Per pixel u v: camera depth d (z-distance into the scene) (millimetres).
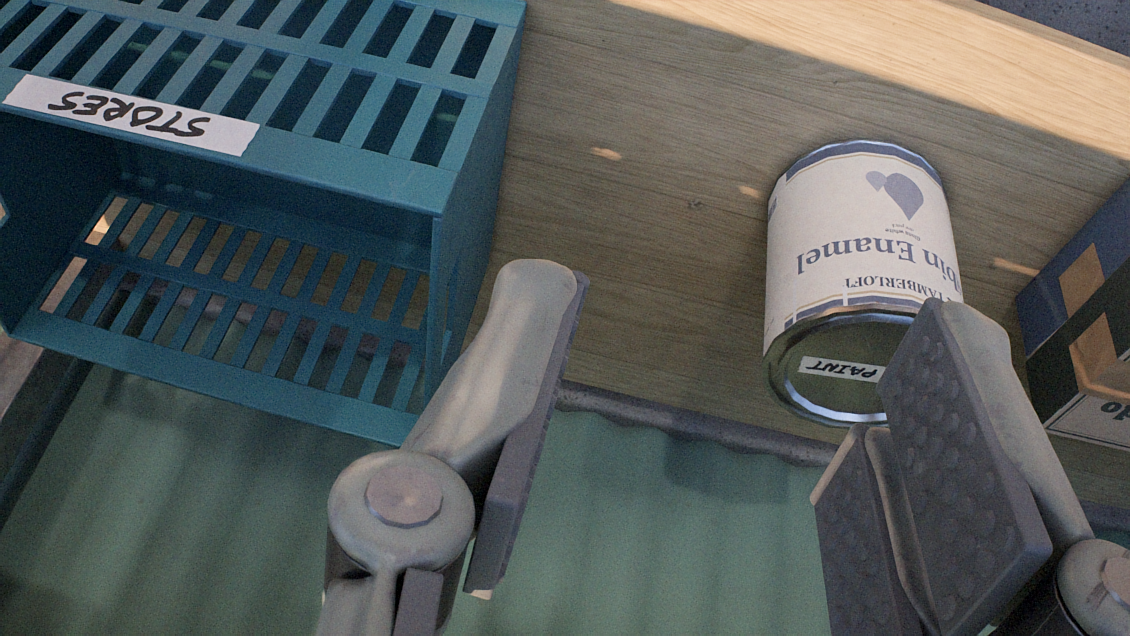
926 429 107
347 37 625
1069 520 82
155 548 810
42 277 696
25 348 793
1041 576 85
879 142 617
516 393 97
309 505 868
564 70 624
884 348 550
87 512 811
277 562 819
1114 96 545
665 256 766
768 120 626
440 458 88
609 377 939
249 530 847
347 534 76
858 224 566
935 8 526
